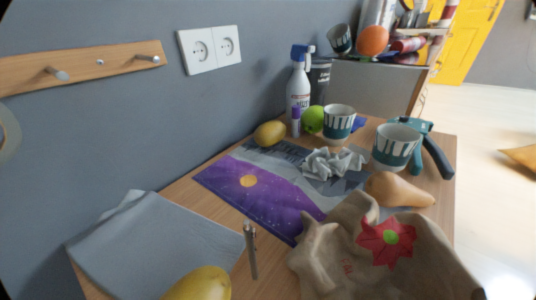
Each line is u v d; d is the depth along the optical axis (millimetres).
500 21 2717
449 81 3209
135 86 347
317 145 549
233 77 513
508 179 1499
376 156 428
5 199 274
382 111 740
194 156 499
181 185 440
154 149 411
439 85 3256
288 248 315
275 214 367
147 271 292
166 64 362
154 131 399
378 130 431
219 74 476
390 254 248
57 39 263
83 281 289
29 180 286
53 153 295
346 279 271
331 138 517
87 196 346
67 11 262
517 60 2787
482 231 1169
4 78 230
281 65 656
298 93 584
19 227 294
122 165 373
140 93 357
